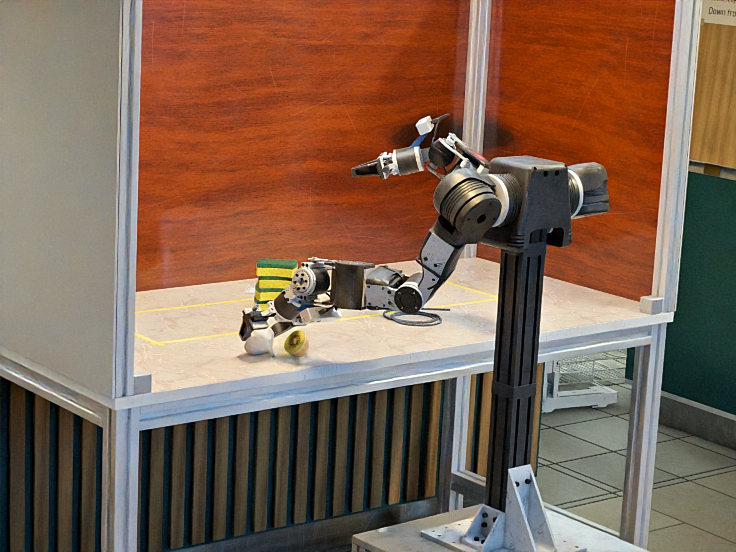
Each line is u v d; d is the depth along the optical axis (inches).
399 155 147.19
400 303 131.91
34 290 133.75
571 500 206.35
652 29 161.67
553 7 171.35
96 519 167.33
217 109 161.68
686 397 234.86
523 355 133.73
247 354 140.11
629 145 165.26
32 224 133.02
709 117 226.65
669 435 234.36
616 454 224.84
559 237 134.23
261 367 136.45
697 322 232.11
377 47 171.97
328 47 168.24
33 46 130.35
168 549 173.02
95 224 125.58
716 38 226.59
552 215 131.11
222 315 152.68
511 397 133.97
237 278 166.80
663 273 161.34
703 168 228.92
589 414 242.16
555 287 170.75
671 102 158.67
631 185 165.54
